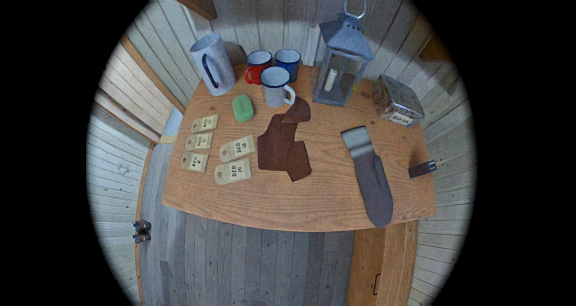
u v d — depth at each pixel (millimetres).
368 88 393
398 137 335
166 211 1011
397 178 296
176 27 230
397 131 342
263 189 291
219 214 273
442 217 377
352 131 318
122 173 754
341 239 972
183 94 551
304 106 352
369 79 413
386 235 568
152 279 752
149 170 1133
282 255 944
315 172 302
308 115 332
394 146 325
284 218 273
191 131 329
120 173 727
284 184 294
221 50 260
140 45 221
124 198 763
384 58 305
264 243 972
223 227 1001
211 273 870
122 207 724
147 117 965
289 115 319
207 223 1004
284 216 275
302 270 903
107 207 525
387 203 264
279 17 262
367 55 185
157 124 1140
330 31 187
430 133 520
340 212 275
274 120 338
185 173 299
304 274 892
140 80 739
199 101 369
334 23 185
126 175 810
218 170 297
